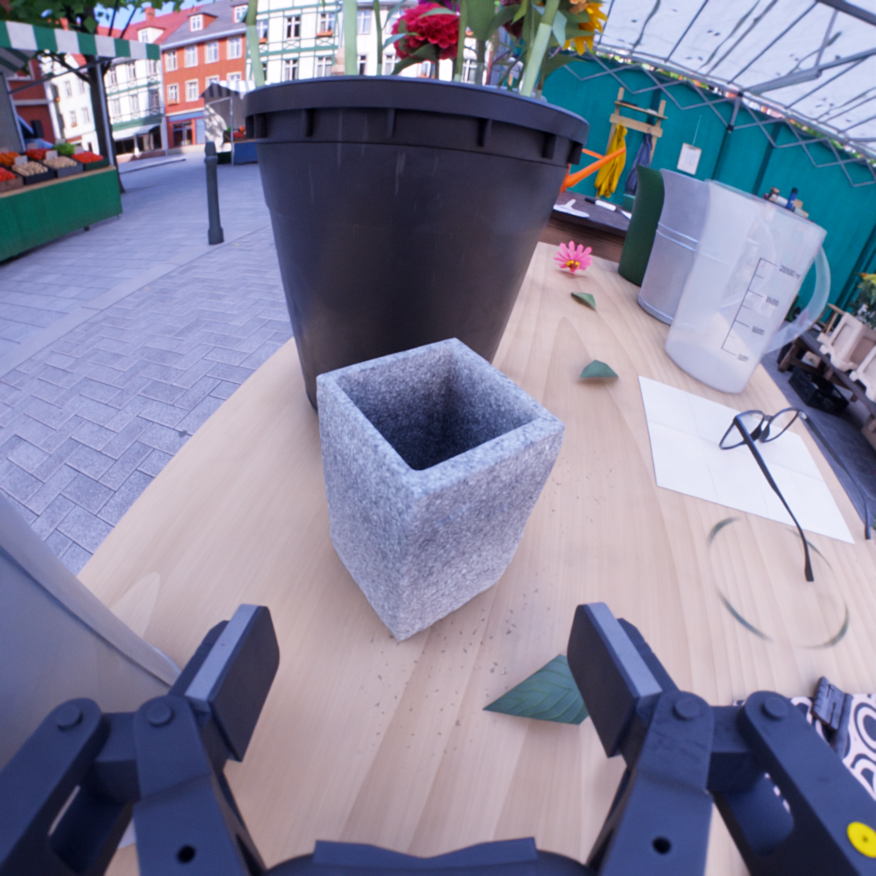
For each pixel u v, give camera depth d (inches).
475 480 4.79
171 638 6.29
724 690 6.41
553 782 5.22
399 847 4.26
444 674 6.76
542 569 8.76
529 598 8.17
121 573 7.02
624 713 2.55
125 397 54.53
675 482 11.32
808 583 8.54
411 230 6.61
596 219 35.36
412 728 5.89
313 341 9.13
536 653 7.21
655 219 23.42
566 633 7.57
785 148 117.44
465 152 5.59
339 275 7.45
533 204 7.04
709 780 1.99
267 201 7.37
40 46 70.42
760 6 66.62
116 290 87.11
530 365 15.42
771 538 9.84
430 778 5.22
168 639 6.26
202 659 2.94
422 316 8.06
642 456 12.13
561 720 5.55
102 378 57.54
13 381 53.79
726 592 8.39
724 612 7.94
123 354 63.94
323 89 4.66
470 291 7.96
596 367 14.95
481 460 4.78
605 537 9.59
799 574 8.80
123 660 3.50
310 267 7.59
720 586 8.53
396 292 7.58
